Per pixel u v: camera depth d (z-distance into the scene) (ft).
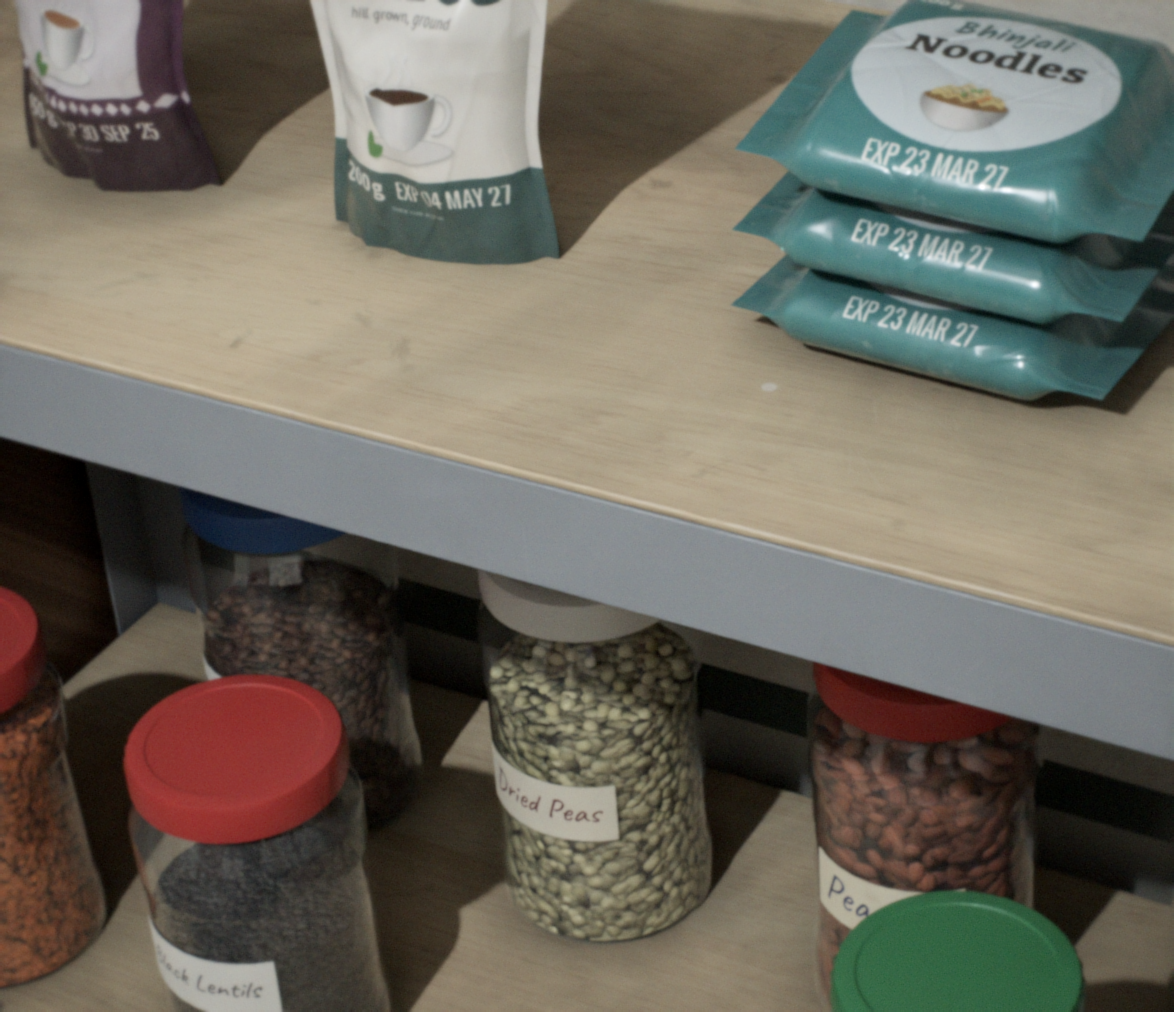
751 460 2.911
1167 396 2.965
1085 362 2.937
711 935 4.440
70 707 5.047
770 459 2.911
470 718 4.948
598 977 4.375
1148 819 4.440
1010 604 2.683
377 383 3.090
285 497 3.116
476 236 3.279
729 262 3.270
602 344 3.130
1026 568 2.719
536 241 3.292
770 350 3.096
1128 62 2.932
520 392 3.054
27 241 3.427
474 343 3.150
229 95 3.744
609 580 2.930
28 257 3.392
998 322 2.932
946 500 2.827
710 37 3.802
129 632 5.231
